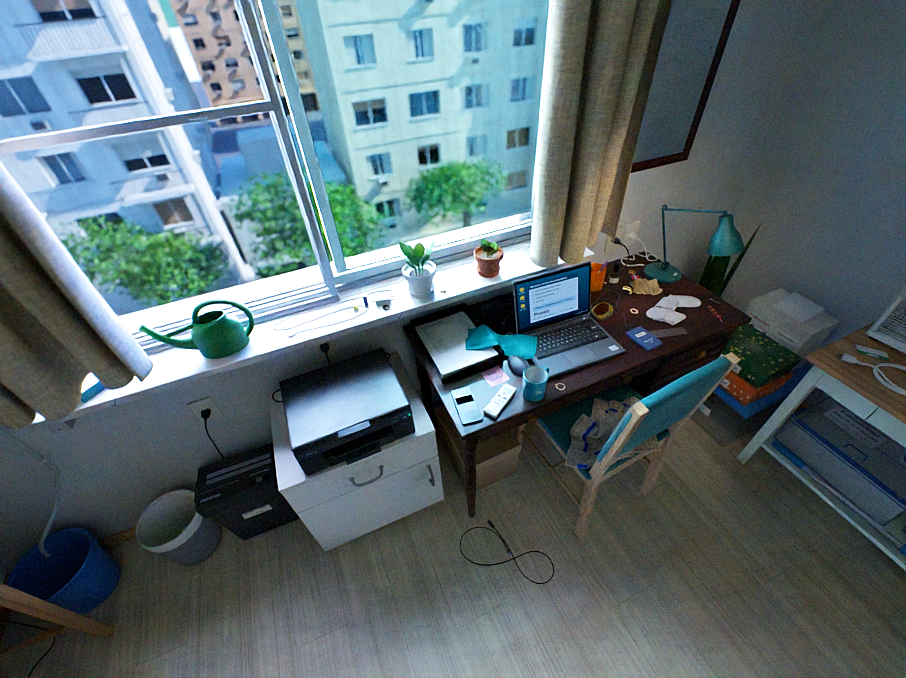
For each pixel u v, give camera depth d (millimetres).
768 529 1694
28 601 1226
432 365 1472
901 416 1257
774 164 1865
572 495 1637
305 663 1431
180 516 1751
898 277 1577
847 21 1481
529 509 1810
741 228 2103
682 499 1809
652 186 1766
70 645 1494
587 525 1647
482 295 1756
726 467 1912
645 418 1136
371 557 1689
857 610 1463
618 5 929
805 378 1528
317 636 1490
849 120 1567
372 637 1481
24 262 822
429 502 1758
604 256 1927
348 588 1606
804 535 1668
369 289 1503
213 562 1699
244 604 1578
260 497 1578
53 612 1298
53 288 894
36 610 1250
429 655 1433
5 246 786
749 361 1738
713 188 1944
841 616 1453
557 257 1372
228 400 1548
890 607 1463
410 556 1685
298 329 1349
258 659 1444
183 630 1519
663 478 1887
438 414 1920
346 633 1493
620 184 1393
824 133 1655
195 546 1621
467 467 1477
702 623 1463
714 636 1432
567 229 1343
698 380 1158
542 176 1195
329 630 1502
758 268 2085
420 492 1667
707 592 1535
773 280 2033
